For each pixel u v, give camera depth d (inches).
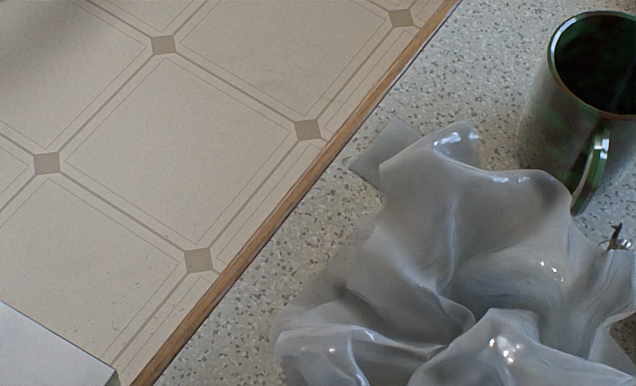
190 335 24.30
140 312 62.93
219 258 65.11
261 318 24.61
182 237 65.64
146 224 65.90
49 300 62.87
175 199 66.94
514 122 27.95
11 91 70.08
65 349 30.74
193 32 73.69
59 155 67.91
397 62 28.65
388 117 27.72
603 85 27.29
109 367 30.57
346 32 74.68
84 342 61.72
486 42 29.23
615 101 27.42
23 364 30.42
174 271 64.44
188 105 70.60
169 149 68.76
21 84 70.42
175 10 74.54
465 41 29.20
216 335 24.31
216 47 73.19
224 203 67.07
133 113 69.95
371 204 26.37
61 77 70.95
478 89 28.40
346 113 71.21
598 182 23.66
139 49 72.60
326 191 26.46
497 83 28.55
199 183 67.66
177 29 73.71
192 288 63.96
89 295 63.23
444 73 28.59
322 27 74.74
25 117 69.15
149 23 73.79
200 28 73.91
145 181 67.43
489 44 29.21
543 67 24.59
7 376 30.21
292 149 69.48
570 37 25.55
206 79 71.74
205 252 65.24
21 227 65.14
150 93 70.85
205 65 72.35
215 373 23.86
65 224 65.47
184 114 70.21
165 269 64.46
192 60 72.48
